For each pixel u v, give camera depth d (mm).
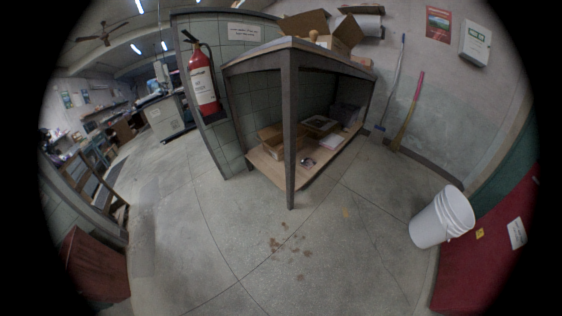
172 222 545
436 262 244
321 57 279
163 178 848
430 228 327
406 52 604
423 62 529
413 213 571
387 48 721
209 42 368
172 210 615
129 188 660
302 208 709
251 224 621
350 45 468
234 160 865
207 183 847
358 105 1334
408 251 389
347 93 1357
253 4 1067
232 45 457
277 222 638
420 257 327
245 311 253
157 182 798
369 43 818
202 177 895
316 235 572
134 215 472
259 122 878
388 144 1259
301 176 676
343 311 242
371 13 565
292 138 360
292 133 348
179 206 653
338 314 235
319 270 425
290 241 551
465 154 473
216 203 714
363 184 834
